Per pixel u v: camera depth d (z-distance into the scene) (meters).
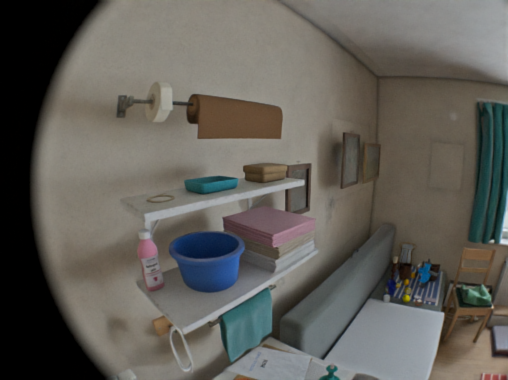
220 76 0.906
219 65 0.889
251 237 0.770
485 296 1.689
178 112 0.776
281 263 0.752
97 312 0.511
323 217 1.832
